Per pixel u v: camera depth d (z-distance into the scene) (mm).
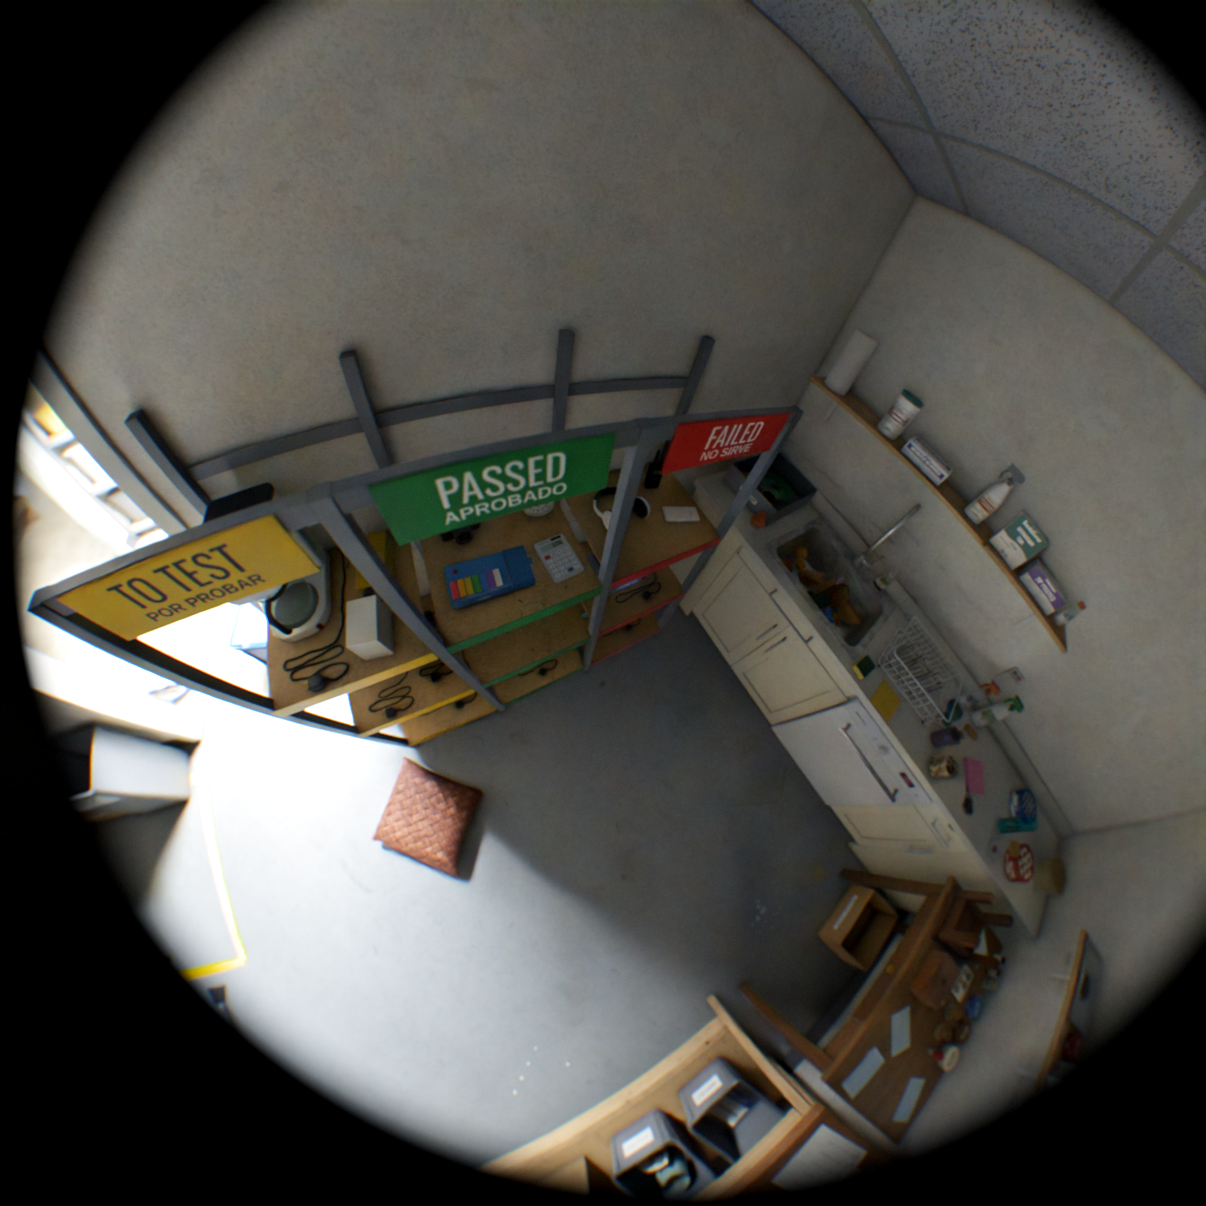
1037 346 767
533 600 861
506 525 975
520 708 1487
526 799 1226
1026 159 319
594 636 1302
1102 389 631
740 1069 482
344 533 333
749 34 313
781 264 908
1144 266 284
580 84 321
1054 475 843
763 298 996
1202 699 401
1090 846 646
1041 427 842
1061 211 380
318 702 514
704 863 1247
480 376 699
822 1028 667
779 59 372
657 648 1946
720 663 2006
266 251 241
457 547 872
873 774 1118
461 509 443
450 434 761
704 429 651
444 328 562
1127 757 628
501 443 430
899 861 1138
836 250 955
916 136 498
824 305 1175
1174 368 414
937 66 238
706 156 535
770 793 1560
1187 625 477
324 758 946
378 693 855
